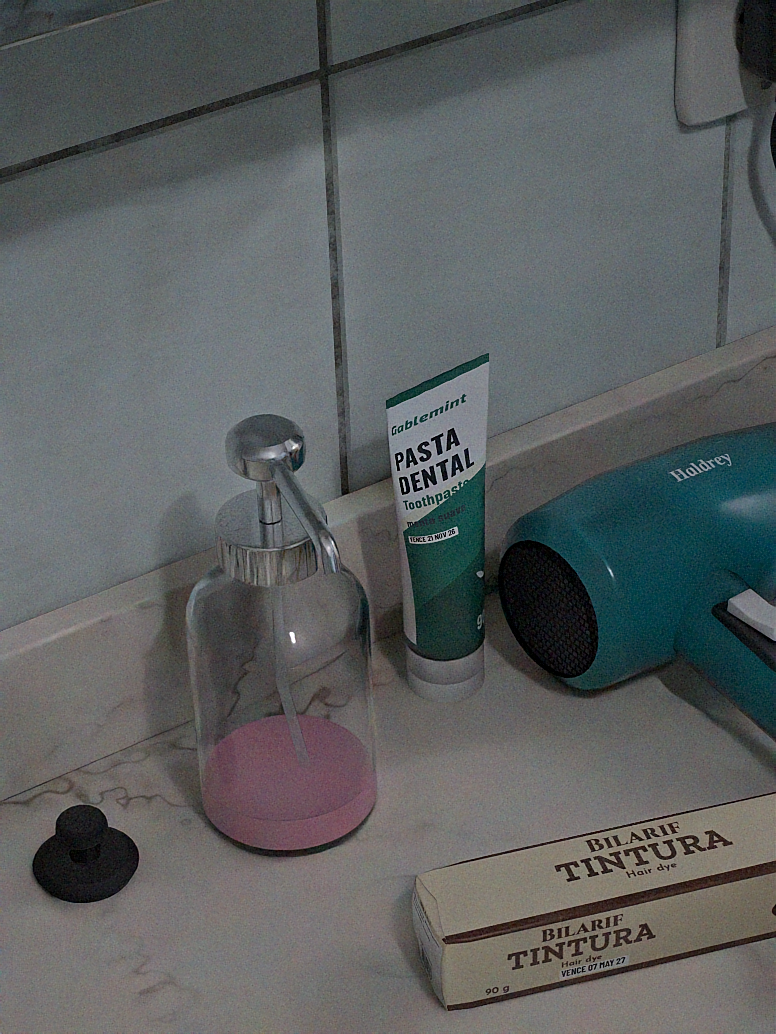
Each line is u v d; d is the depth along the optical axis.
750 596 1.068
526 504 1.157
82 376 1.014
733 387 1.196
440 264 1.089
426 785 1.070
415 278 1.085
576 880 0.970
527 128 1.080
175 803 1.066
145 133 0.980
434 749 1.088
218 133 0.996
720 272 1.188
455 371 1.044
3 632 1.046
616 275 1.149
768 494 1.111
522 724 1.099
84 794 1.072
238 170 1.009
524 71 1.065
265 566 0.971
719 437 1.135
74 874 1.021
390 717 1.105
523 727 1.097
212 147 0.997
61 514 1.041
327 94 1.019
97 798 1.070
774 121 1.124
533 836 1.043
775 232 1.192
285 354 1.066
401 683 1.124
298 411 1.084
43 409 1.011
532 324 1.135
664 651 1.087
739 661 1.059
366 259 1.066
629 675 1.089
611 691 1.115
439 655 1.097
